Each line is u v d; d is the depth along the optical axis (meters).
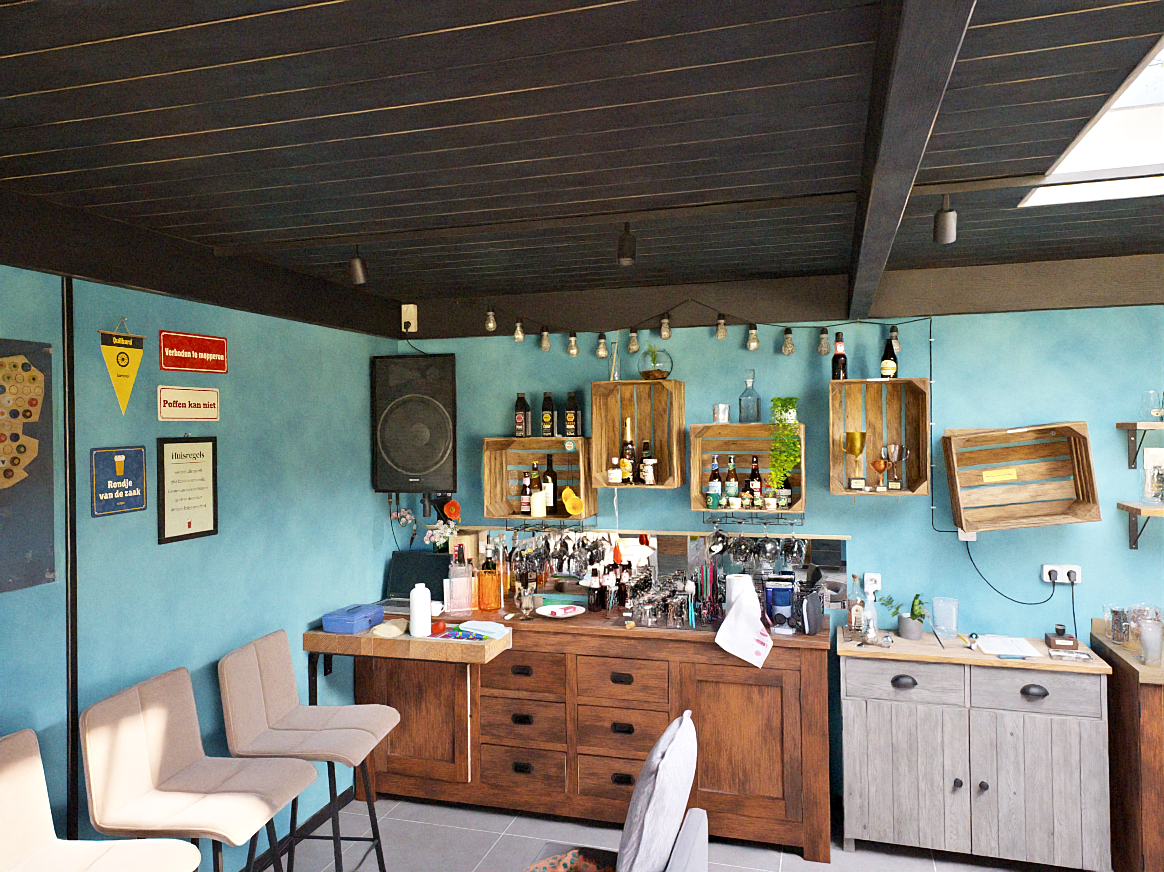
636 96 1.763
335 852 2.897
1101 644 3.492
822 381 3.955
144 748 2.584
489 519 4.449
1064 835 3.308
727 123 1.926
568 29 1.463
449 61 1.585
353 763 2.819
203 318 3.181
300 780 2.666
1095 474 3.635
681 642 3.643
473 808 4.005
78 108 1.807
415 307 4.490
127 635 2.830
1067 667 3.298
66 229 2.566
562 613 3.934
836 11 1.415
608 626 3.752
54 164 2.183
